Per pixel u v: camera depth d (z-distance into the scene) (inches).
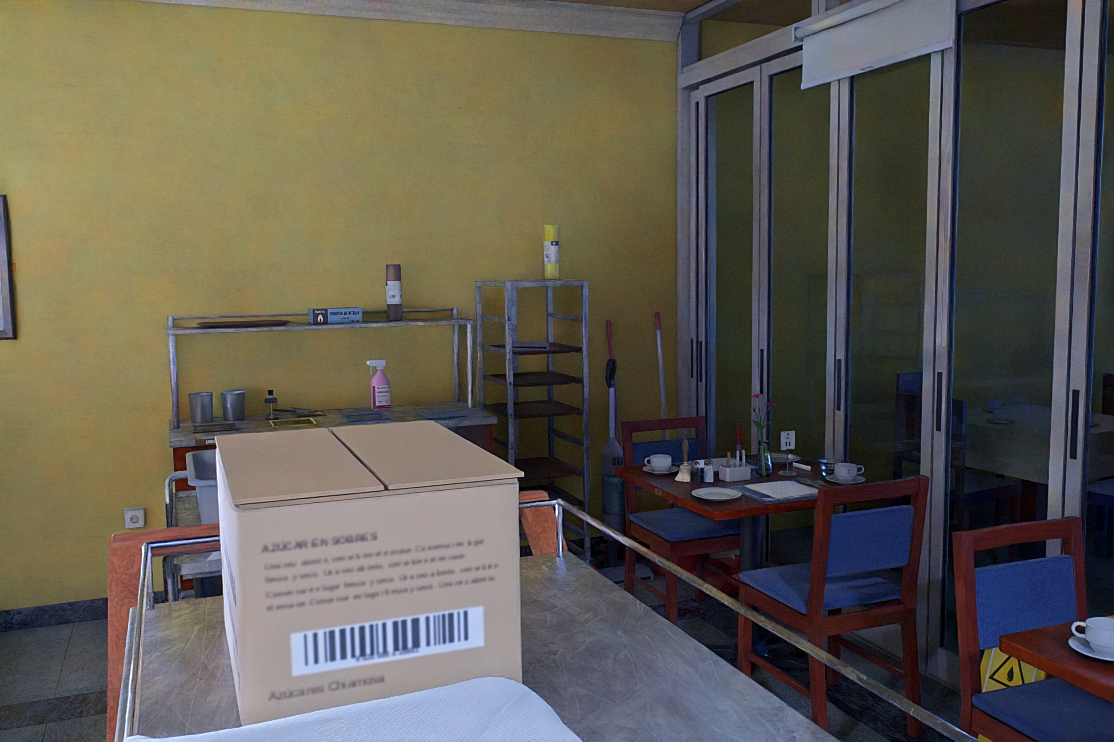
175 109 173.05
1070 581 102.85
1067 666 78.42
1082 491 120.41
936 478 143.03
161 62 171.53
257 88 177.65
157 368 175.97
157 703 30.37
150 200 172.96
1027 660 81.84
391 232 188.88
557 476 184.06
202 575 92.71
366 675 28.93
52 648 162.92
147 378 175.52
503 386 200.10
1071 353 120.39
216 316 177.40
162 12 170.85
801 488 140.13
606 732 28.03
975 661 98.51
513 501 30.17
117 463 175.04
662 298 211.36
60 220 168.14
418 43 187.36
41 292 168.12
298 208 182.21
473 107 192.41
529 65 195.73
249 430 164.47
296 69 179.78
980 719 97.35
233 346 180.33
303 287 183.87
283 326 172.16
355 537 28.42
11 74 163.48
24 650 162.24
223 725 28.83
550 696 30.43
